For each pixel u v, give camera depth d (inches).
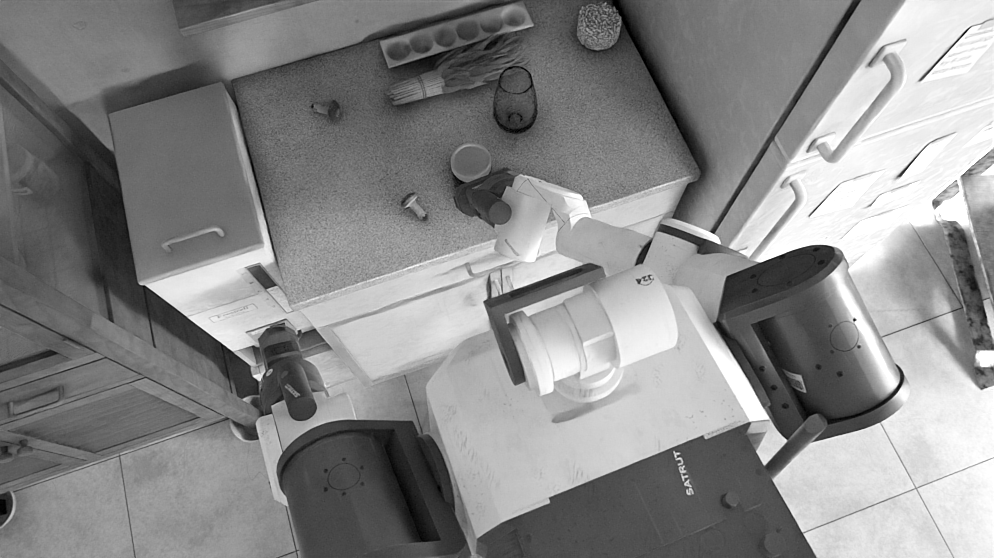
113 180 57.08
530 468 21.98
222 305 54.21
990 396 78.39
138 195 49.26
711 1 45.52
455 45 56.11
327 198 52.43
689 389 22.91
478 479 22.11
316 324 55.42
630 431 22.35
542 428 22.58
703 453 21.86
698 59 49.66
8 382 47.89
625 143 53.93
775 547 19.88
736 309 24.38
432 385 24.15
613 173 53.01
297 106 55.37
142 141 50.84
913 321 81.58
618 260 37.30
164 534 73.85
